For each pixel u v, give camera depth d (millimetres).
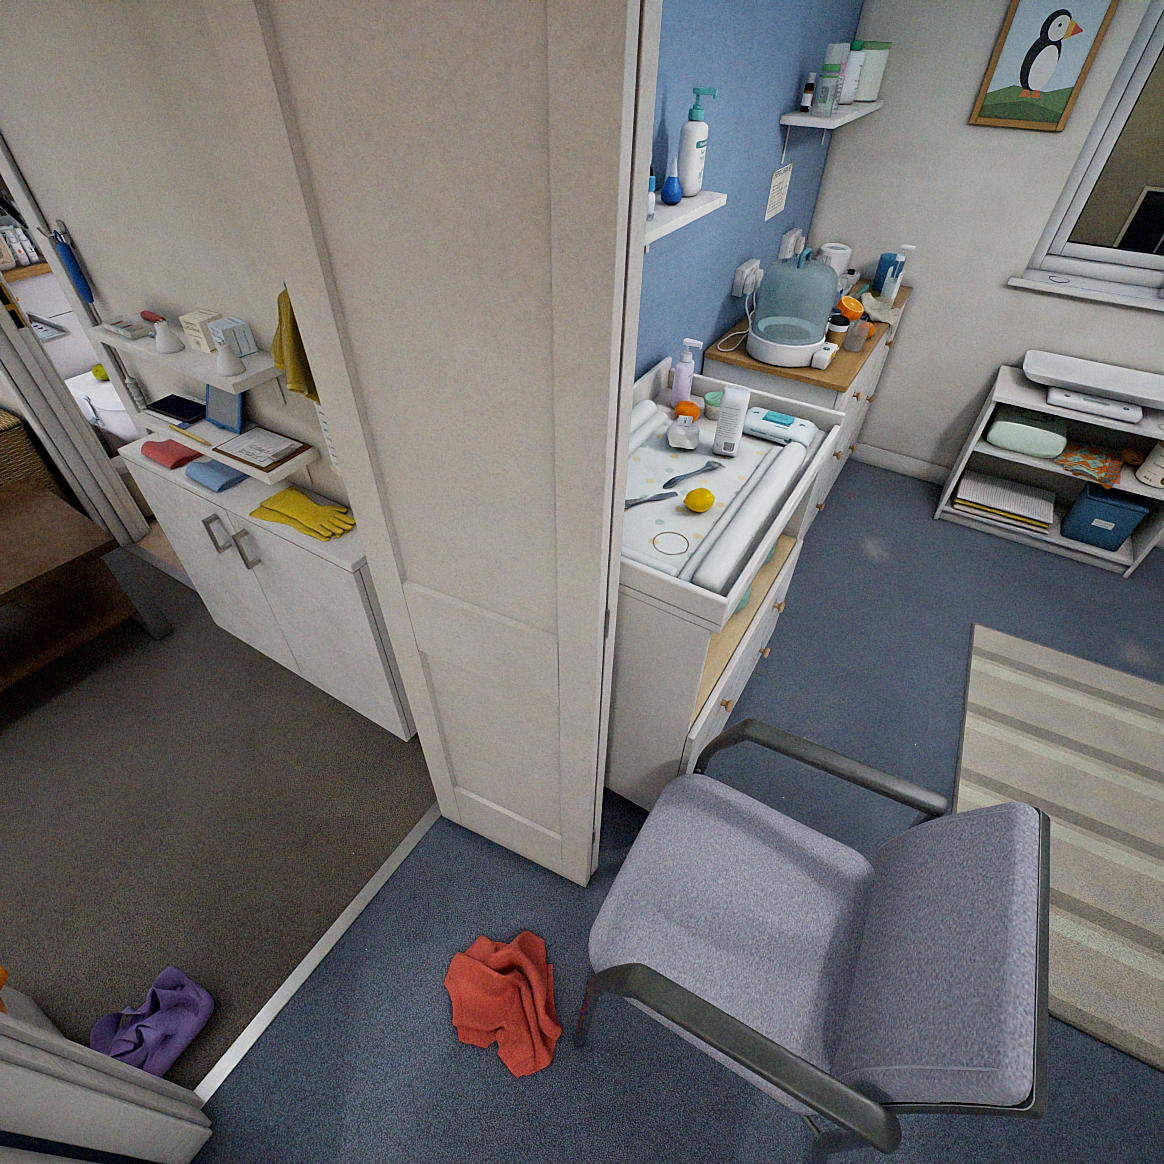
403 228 683
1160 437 2237
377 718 1742
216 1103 1313
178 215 1135
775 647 2274
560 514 835
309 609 1536
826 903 1179
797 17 1787
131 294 1382
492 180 609
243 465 1295
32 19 1037
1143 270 2385
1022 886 846
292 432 1364
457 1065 1366
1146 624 2392
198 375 1173
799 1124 1304
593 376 683
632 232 608
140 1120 1070
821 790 1861
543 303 666
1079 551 2635
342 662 1630
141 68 972
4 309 2019
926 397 2886
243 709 2036
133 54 964
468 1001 1451
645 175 587
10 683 1899
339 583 1357
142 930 1552
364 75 600
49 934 1542
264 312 1168
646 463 1526
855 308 2288
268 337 1207
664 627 1245
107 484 2464
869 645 2289
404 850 1706
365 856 1695
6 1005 1281
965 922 869
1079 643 2314
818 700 2103
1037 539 2696
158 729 1976
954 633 2340
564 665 1049
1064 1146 1286
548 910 1603
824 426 1690
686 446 1542
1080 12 1985
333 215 712
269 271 1093
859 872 1236
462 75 562
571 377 696
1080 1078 1369
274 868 1668
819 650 2267
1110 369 2451
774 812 1317
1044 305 2468
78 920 1566
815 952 1118
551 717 1193
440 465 892
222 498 1443
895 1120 788
